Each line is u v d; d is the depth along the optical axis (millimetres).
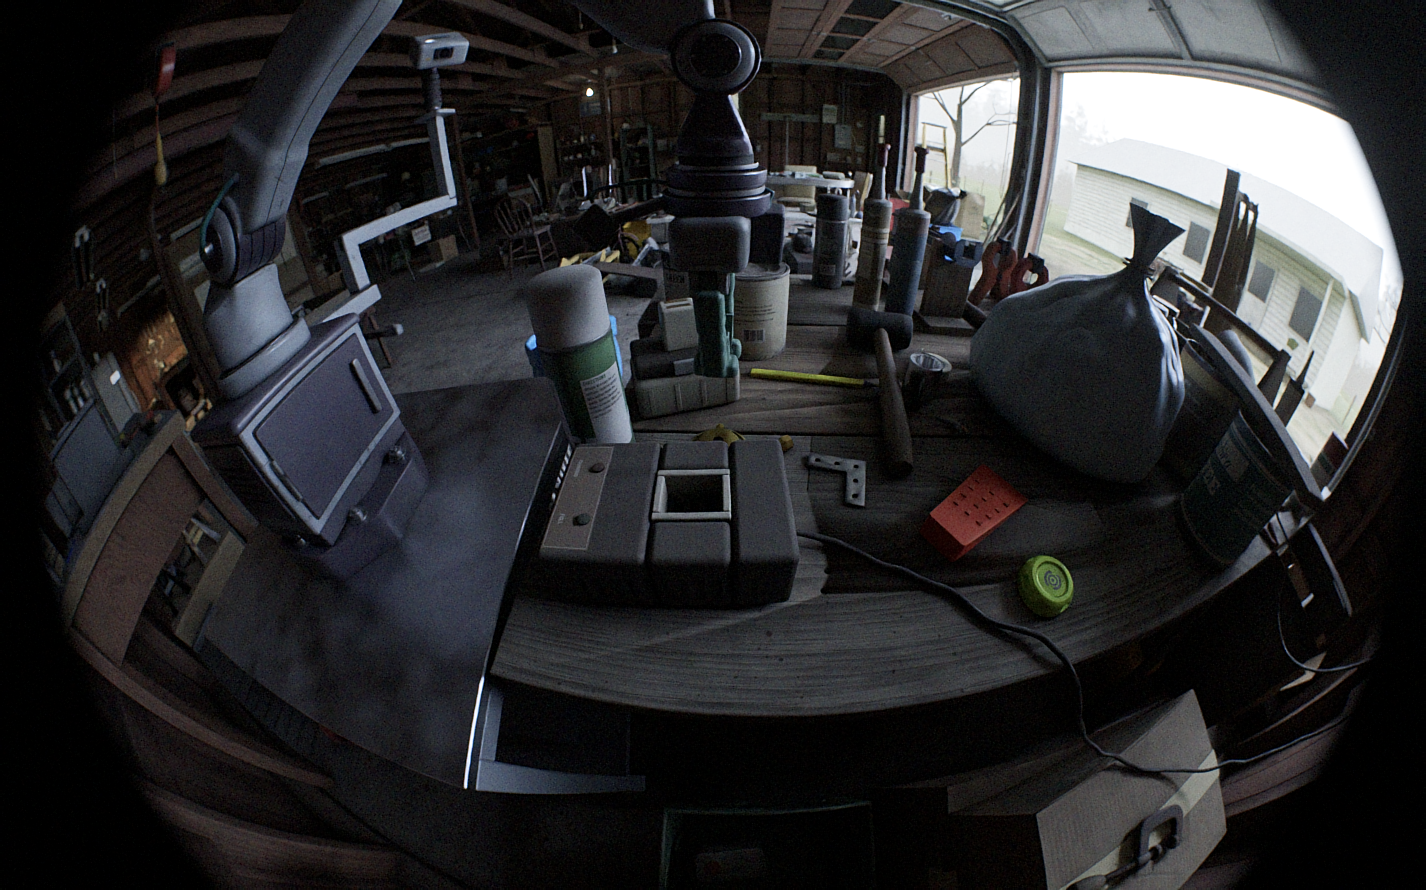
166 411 248
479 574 300
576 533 244
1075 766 235
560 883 384
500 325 2528
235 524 376
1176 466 313
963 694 201
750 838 487
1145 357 254
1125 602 218
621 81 5320
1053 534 294
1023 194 2116
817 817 534
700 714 213
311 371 236
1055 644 211
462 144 5419
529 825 489
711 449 307
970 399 472
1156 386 249
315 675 181
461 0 1193
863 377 515
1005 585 264
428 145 5743
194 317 1209
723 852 400
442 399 528
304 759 385
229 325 145
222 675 343
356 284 356
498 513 357
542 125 5727
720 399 460
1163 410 257
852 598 274
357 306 356
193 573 464
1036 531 301
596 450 308
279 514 208
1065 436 331
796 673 232
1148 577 228
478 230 6696
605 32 3767
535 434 455
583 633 255
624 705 216
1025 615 238
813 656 241
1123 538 271
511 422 476
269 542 281
